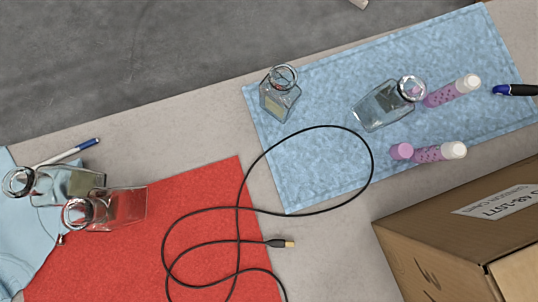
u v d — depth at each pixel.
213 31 1.344
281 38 1.341
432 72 0.457
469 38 0.469
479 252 0.221
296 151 0.430
